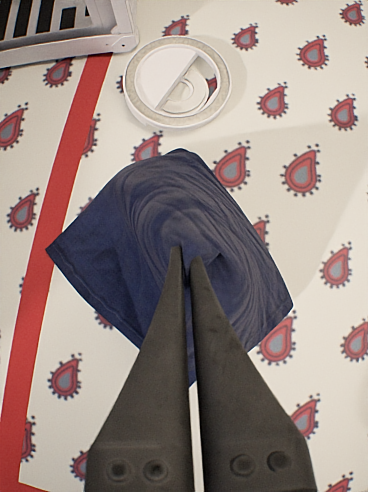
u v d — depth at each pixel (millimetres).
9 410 294
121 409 86
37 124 333
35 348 302
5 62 329
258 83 335
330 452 285
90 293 301
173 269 131
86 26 309
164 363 97
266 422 82
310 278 307
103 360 301
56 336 304
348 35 343
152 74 316
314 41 342
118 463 74
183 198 197
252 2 351
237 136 327
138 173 255
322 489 280
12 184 325
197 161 300
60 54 330
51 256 310
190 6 351
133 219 224
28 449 289
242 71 337
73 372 299
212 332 106
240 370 95
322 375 295
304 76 336
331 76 335
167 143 327
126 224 286
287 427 81
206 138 327
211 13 349
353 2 350
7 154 330
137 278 298
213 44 343
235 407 86
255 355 299
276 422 82
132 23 309
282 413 85
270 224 315
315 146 325
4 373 300
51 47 319
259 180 321
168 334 106
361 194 317
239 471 73
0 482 284
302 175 321
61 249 311
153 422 83
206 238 147
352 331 300
